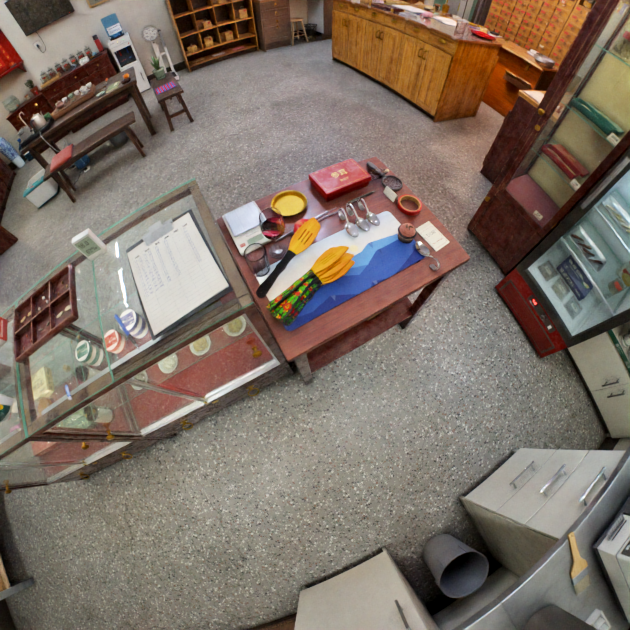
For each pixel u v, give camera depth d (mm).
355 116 2380
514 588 461
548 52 2041
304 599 956
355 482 1340
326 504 1300
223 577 1128
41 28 1485
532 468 990
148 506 1259
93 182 2206
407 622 570
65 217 2055
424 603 1053
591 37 472
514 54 1878
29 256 1915
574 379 1480
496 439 1385
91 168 2309
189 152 2234
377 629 593
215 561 1164
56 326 573
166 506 1268
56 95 2111
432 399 1482
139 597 1025
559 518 605
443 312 1656
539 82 1882
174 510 1262
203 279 632
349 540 1225
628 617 321
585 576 424
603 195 729
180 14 2272
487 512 987
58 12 1444
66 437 639
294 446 1410
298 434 1432
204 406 1159
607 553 400
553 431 1372
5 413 488
